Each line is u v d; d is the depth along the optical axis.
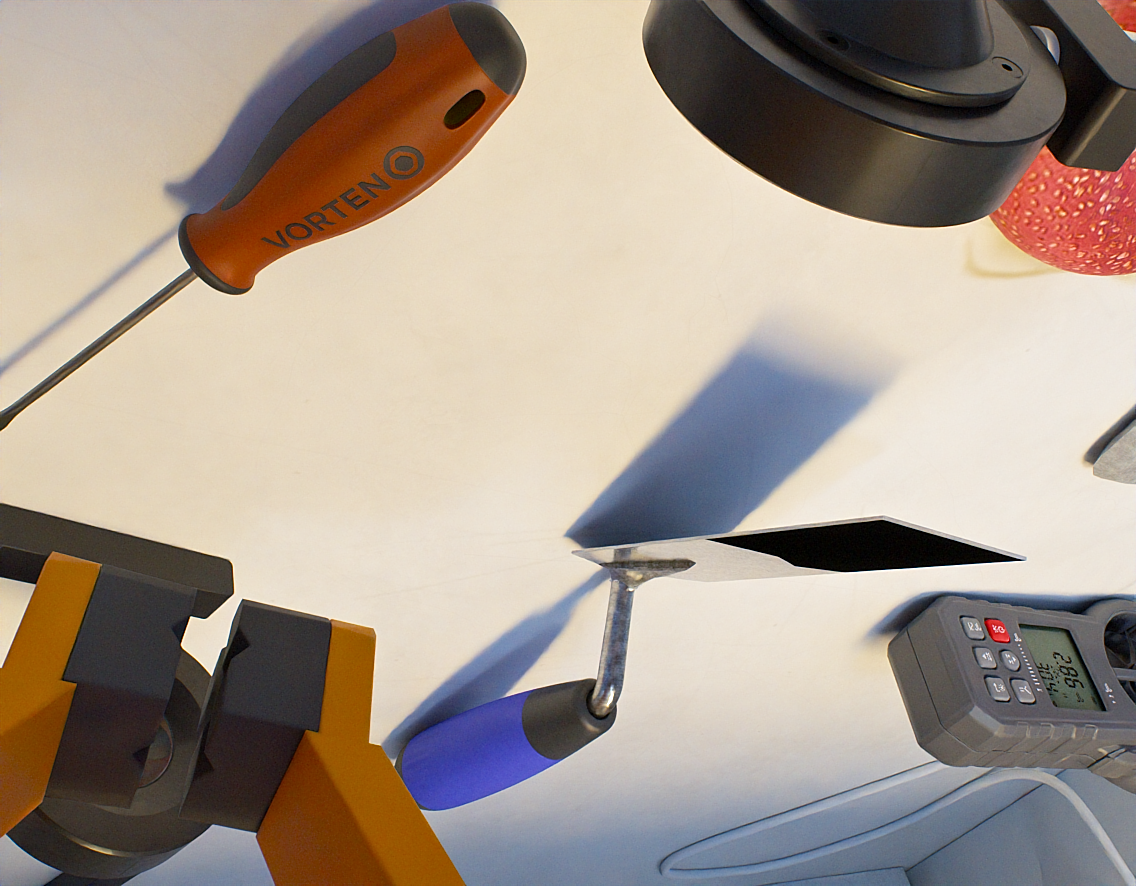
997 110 0.150
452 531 0.347
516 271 0.267
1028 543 0.453
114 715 0.106
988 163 0.147
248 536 0.324
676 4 0.150
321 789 0.107
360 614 0.373
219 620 0.356
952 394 0.354
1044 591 0.496
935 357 0.336
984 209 0.156
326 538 0.334
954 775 0.689
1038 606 0.508
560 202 0.253
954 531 0.429
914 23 0.146
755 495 0.373
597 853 0.641
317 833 0.108
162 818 0.266
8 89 0.202
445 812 0.534
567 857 0.634
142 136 0.216
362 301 0.263
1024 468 0.403
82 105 0.208
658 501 0.362
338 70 0.201
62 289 0.240
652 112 0.240
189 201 0.230
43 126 0.209
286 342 0.267
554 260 0.267
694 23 0.146
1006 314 0.327
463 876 0.616
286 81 0.214
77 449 0.279
